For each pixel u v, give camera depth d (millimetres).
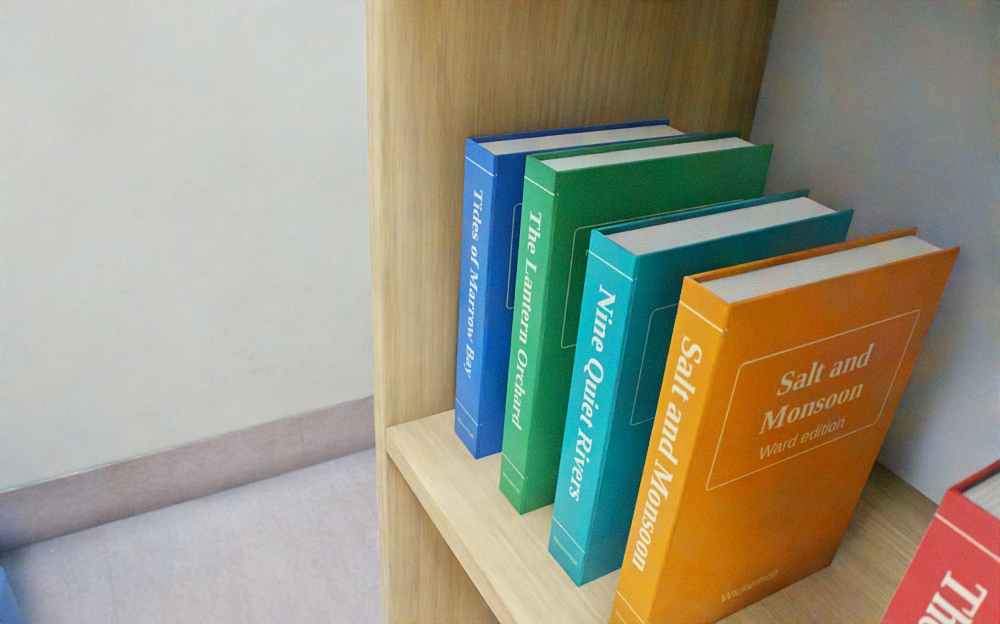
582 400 362
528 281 384
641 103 486
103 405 944
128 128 805
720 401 290
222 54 815
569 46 440
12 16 703
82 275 855
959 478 455
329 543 1024
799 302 283
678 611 362
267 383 1048
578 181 350
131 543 1000
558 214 353
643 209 378
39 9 711
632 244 323
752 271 295
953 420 452
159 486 1038
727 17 485
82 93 766
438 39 400
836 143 485
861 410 350
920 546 213
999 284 410
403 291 468
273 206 929
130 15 753
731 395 291
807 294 283
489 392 467
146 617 902
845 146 480
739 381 289
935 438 465
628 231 334
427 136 425
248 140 875
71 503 983
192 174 862
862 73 457
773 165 535
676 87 493
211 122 844
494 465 487
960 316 435
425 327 490
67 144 782
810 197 513
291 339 1033
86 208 823
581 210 359
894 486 486
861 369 331
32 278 829
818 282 284
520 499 445
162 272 900
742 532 352
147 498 1037
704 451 302
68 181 800
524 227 376
